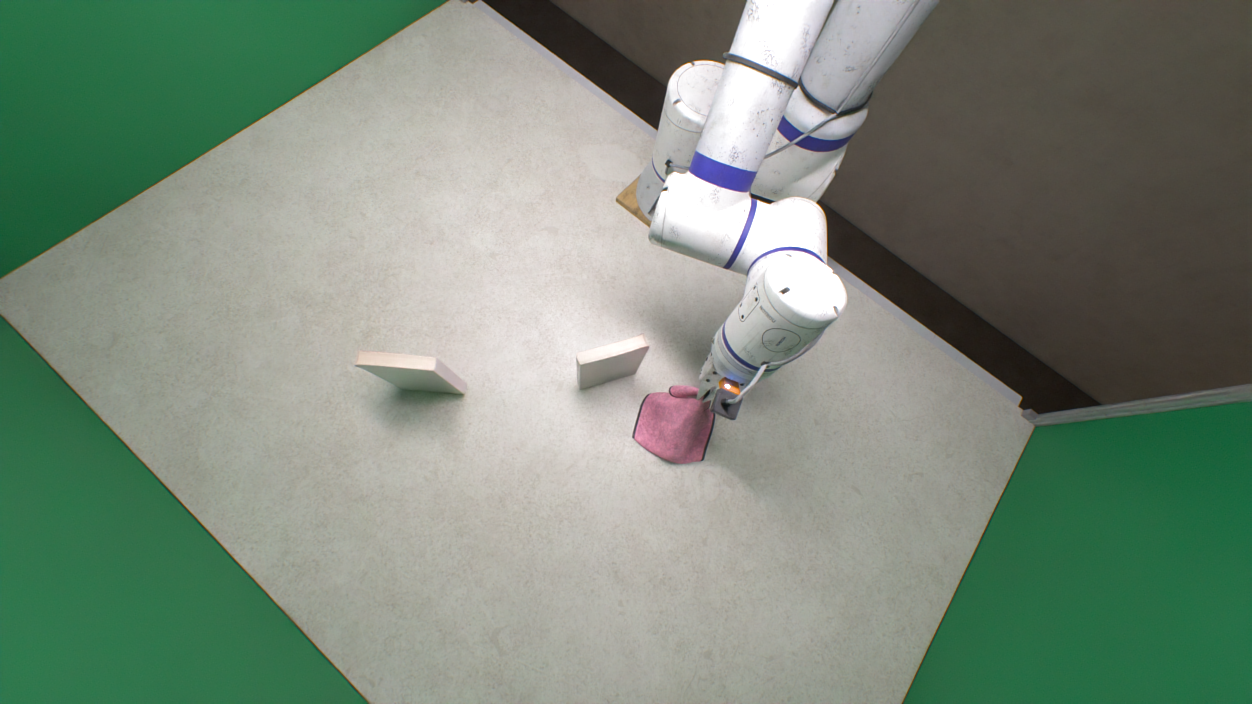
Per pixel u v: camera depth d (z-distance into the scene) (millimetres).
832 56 589
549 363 876
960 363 966
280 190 937
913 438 899
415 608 727
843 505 844
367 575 735
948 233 1824
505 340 882
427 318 881
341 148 983
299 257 895
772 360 512
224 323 841
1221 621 509
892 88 1577
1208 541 567
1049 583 690
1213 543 562
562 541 778
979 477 887
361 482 777
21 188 771
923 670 761
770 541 811
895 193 1851
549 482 807
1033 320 1854
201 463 763
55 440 661
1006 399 946
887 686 757
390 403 824
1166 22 1085
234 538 734
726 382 584
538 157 1026
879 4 515
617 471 824
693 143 759
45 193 798
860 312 979
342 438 797
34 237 826
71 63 722
